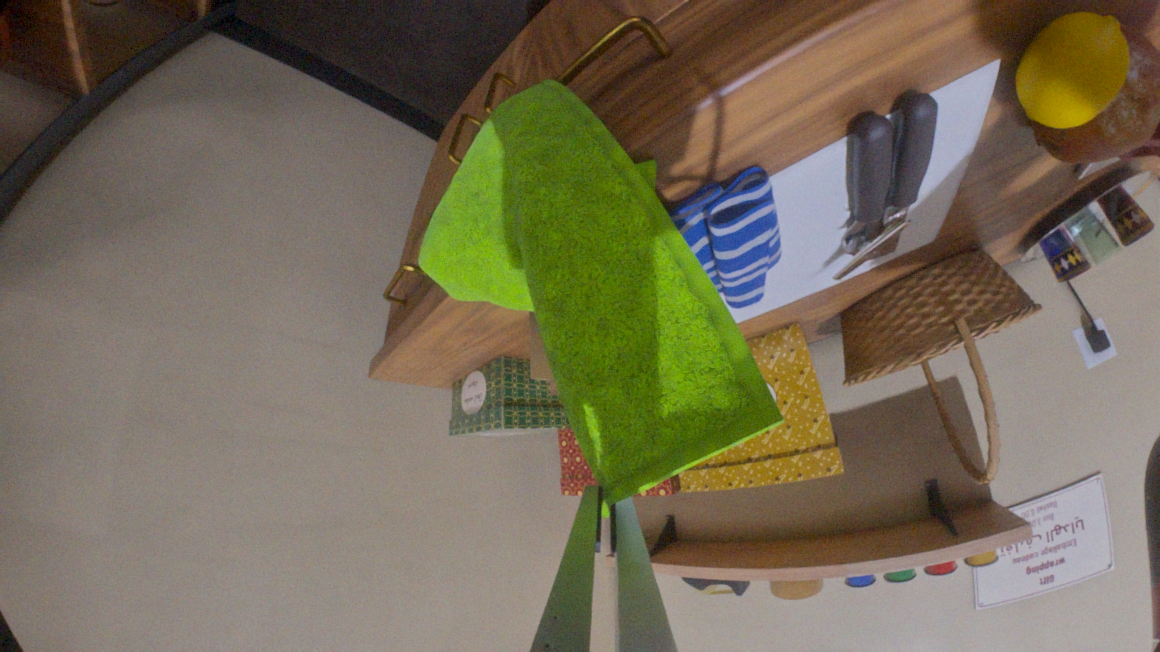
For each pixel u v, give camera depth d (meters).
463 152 0.470
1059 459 0.177
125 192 0.190
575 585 0.077
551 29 0.396
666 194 0.167
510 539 0.580
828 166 0.145
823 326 0.470
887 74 0.087
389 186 0.668
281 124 0.459
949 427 0.312
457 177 0.204
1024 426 0.247
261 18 0.381
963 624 0.192
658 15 0.193
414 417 0.544
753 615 0.476
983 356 0.335
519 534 0.601
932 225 0.199
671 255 0.127
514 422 0.371
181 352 0.253
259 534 0.258
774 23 0.094
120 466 0.134
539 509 0.670
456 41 0.639
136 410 0.176
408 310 0.416
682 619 0.572
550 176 0.136
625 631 0.060
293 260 0.445
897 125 0.111
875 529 0.388
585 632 0.060
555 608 0.068
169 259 0.257
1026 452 0.231
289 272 0.434
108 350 0.157
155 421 0.196
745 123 0.123
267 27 0.409
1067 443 0.173
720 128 0.126
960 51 0.064
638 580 0.078
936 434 0.371
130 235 0.200
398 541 0.416
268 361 0.366
